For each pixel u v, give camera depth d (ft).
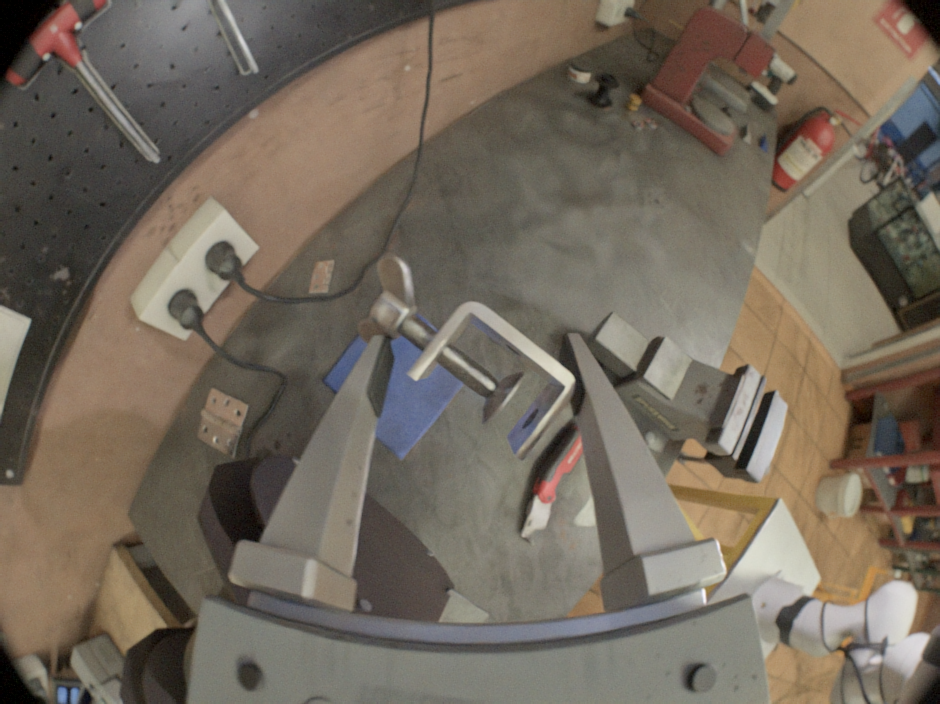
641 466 0.277
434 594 0.667
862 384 4.122
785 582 1.401
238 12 0.415
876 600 0.590
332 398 1.318
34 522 0.436
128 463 1.051
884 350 3.509
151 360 1.002
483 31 1.275
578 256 1.525
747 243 1.645
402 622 0.191
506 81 1.823
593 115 1.827
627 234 1.577
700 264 1.568
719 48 1.179
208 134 0.664
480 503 1.248
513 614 1.136
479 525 1.227
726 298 1.528
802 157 2.420
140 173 0.535
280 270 1.486
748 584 1.536
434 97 1.477
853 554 3.694
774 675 3.067
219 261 0.906
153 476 1.157
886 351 3.441
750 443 0.932
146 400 1.056
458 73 1.447
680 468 4.178
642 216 1.617
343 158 1.332
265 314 1.392
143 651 0.442
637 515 0.240
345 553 0.264
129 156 0.466
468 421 1.323
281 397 1.306
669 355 1.107
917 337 2.606
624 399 1.302
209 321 1.235
